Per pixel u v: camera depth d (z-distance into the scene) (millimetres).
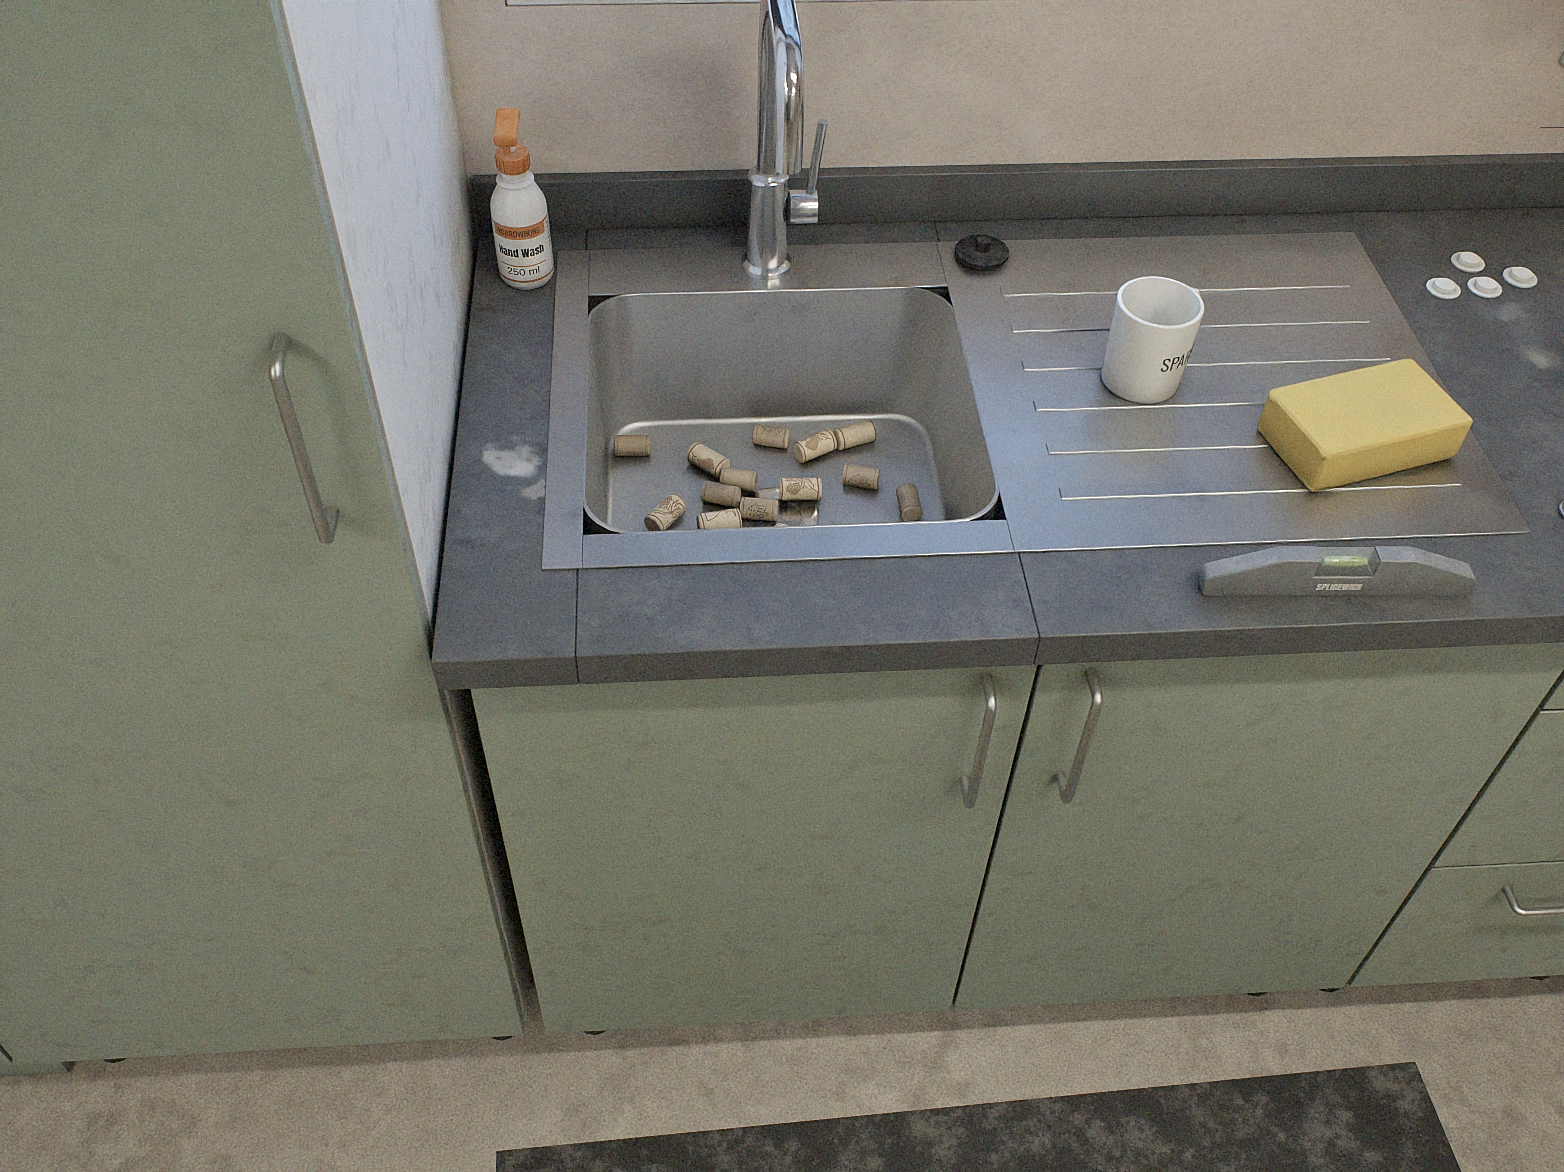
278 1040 1695
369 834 1384
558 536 1239
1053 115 1509
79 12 773
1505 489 1304
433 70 1314
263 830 1366
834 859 1479
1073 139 1532
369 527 1076
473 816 1395
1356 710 1347
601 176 1512
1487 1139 1825
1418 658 1293
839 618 1186
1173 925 1640
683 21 1404
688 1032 1898
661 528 1465
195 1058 1860
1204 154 1558
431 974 1601
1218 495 1291
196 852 1386
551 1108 1826
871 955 1642
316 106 864
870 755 1345
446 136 1377
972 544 1243
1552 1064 1894
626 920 1543
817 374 1561
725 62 1439
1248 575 1193
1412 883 1606
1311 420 1286
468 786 1370
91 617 1128
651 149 1506
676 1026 1904
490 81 1436
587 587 1204
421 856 1420
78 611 1122
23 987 1558
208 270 899
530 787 1344
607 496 1512
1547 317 1482
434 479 1234
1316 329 1456
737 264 1509
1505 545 1260
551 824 1394
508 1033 1724
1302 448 1285
